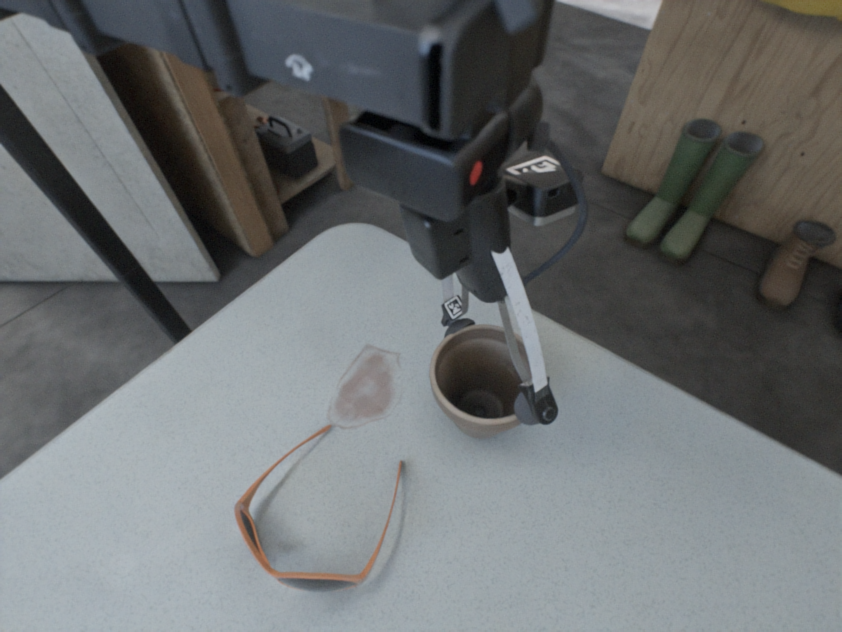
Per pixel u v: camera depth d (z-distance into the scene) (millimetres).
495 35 152
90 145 1186
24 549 442
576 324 1493
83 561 434
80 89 1066
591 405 519
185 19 180
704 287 1575
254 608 407
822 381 1345
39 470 489
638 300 1548
